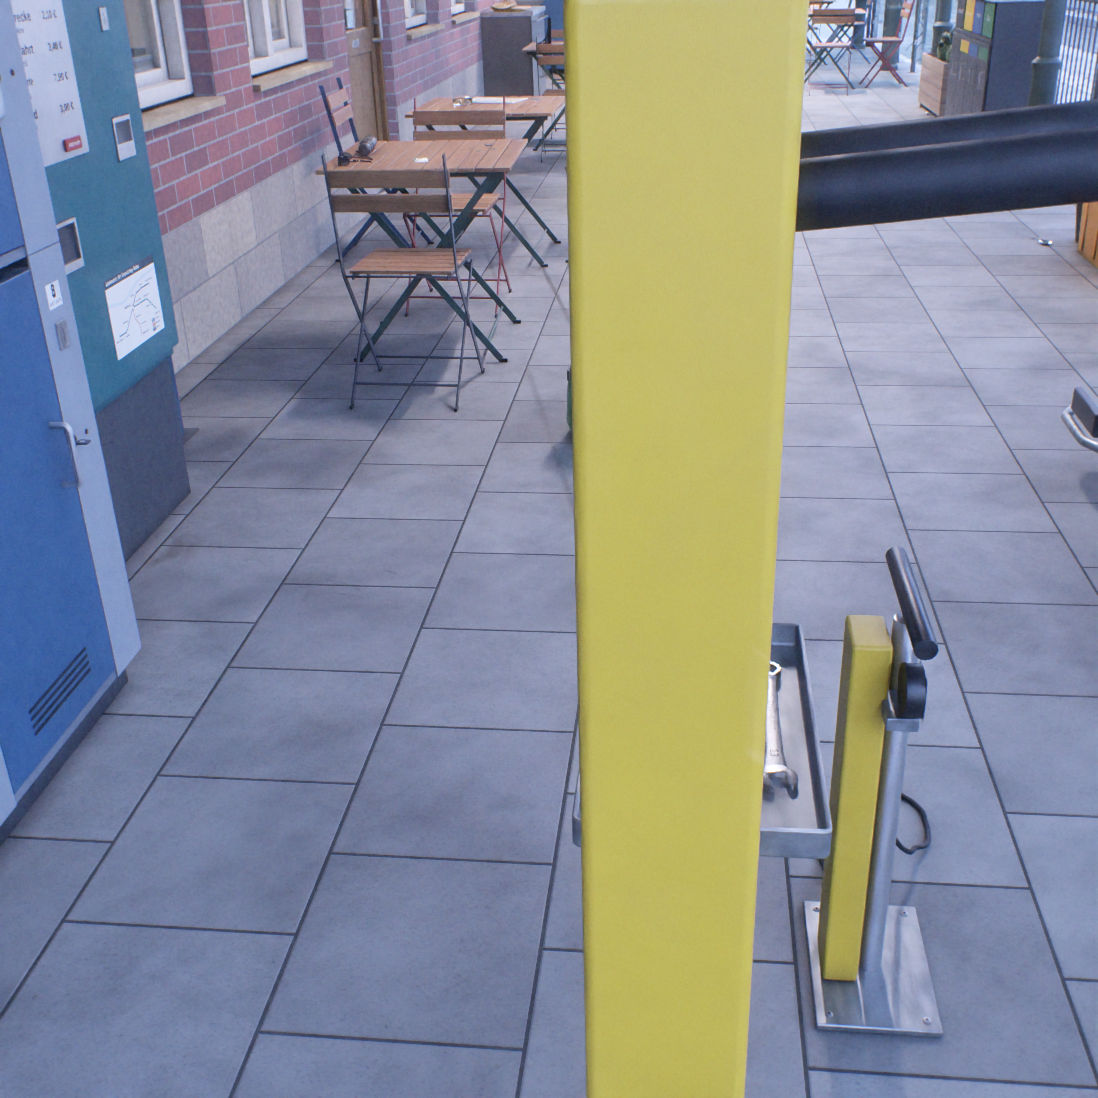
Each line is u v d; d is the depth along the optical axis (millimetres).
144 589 3108
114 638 2557
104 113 3007
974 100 8890
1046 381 4353
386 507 3524
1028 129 592
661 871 693
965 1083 1709
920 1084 1710
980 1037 1779
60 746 2353
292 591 3077
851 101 11829
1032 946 1936
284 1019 1844
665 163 524
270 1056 1783
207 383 4585
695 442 578
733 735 648
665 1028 746
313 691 2659
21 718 2205
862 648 1610
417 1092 1720
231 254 5235
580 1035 1802
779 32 497
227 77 5152
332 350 4921
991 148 527
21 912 2066
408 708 2589
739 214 530
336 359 4811
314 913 2045
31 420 2215
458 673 2709
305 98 6187
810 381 4422
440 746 2463
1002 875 2083
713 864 687
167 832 2244
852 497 3500
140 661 2791
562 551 3239
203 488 3685
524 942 1973
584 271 548
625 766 664
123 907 2070
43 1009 1874
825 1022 1796
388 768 2402
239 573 3174
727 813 671
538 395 4364
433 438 4009
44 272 2248
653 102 514
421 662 2754
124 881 2128
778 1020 1817
